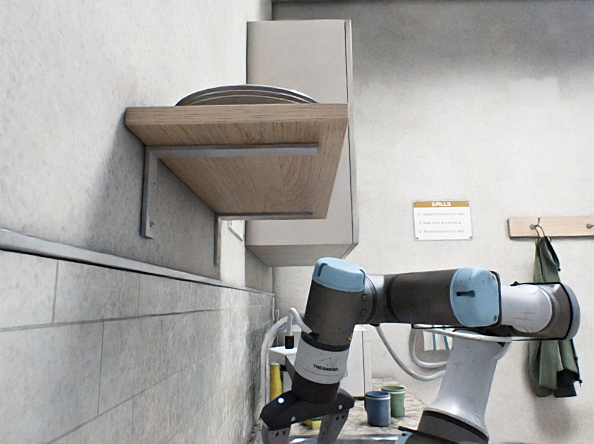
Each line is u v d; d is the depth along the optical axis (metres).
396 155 2.448
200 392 0.690
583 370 2.230
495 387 2.220
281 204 0.786
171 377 0.544
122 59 0.429
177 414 0.567
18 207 0.269
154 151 0.484
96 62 0.375
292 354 0.587
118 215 0.414
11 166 0.263
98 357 0.355
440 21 2.595
